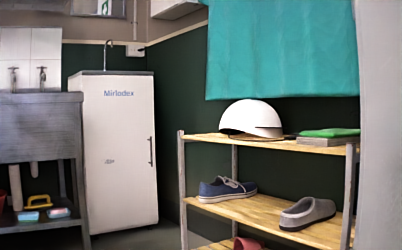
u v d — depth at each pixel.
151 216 1.952
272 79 1.231
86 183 1.731
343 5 0.956
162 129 2.177
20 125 1.362
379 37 0.544
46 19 1.899
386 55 0.537
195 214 1.912
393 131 0.536
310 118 1.239
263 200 1.348
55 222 1.473
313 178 1.236
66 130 1.487
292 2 1.122
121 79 1.827
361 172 0.594
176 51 1.995
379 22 0.540
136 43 2.259
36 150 1.408
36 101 1.396
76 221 1.533
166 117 2.126
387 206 0.546
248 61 1.342
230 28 1.396
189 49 1.881
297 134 1.266
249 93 1.350
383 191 0.554
